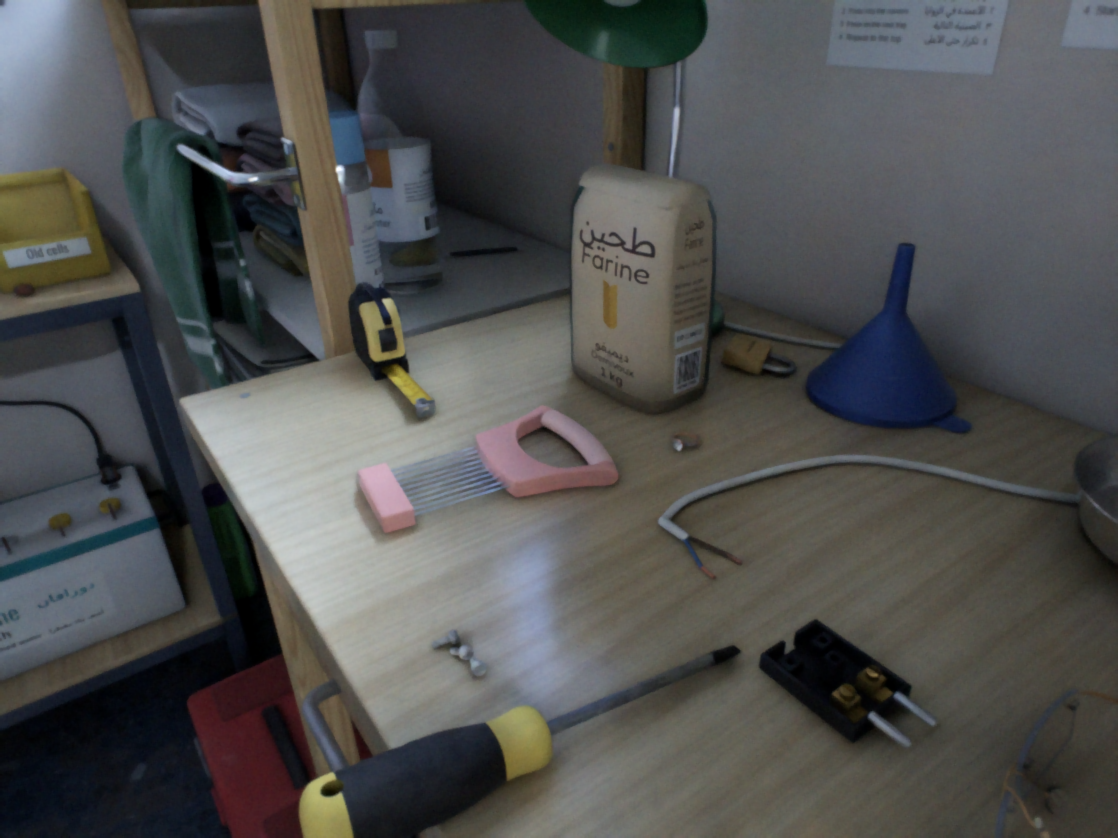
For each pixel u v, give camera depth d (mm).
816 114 700
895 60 625
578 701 372
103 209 1410
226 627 1453
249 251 1124
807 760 341
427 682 385
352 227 806
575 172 1020
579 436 567
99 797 1298
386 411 637
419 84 1302
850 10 644
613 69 846
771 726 357
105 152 1378
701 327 604
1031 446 563
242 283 943
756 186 781
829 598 430
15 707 1281
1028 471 535
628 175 587
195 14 1377
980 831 310
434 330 788
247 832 1045
